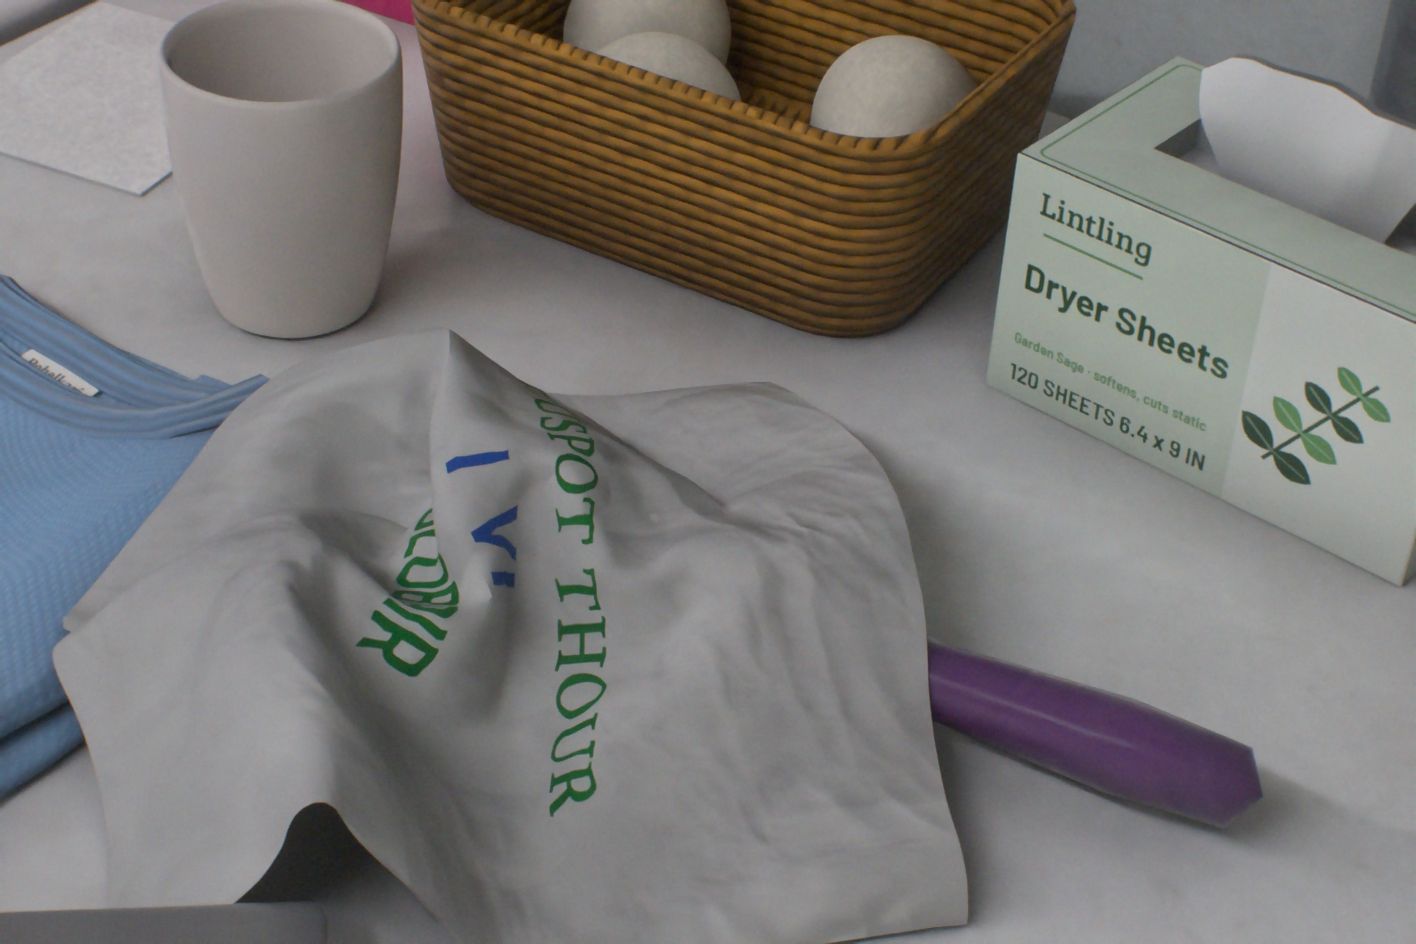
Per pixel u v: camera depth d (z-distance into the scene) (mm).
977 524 834
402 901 685
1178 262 819
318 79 906
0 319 867
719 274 920
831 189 867
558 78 904
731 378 894
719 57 1002
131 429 819
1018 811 726
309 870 693
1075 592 808
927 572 812
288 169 842
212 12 880
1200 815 701
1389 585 819
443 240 957
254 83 904
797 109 1036
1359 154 802
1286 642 793
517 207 957
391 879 692
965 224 933
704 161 890
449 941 675
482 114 937
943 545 824
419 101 1043
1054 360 872
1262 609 806
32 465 808
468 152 954
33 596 744
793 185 874
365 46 889
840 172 860
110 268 930
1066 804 729
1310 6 1103
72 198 968
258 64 901
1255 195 827
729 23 1008
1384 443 797
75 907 677
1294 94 816
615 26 984
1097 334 854
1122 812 728
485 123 939
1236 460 839
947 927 688
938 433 874
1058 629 792
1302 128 818
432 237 959
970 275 957
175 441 814
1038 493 849
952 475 855
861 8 1004
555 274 942
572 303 927
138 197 971
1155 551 827
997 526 833
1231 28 1130
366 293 900
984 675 720
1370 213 816
